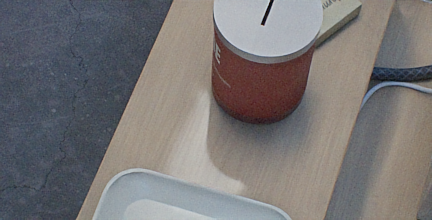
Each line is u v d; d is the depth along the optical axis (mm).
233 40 870
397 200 1172
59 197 2157
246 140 965
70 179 2176
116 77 2293
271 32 875
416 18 1287
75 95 2269
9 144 2209
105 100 2266
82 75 2293
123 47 2330
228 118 975
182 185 927
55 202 2151
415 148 1203
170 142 962
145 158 953
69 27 2349
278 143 965
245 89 920
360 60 1010
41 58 2309
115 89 2279
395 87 1240
